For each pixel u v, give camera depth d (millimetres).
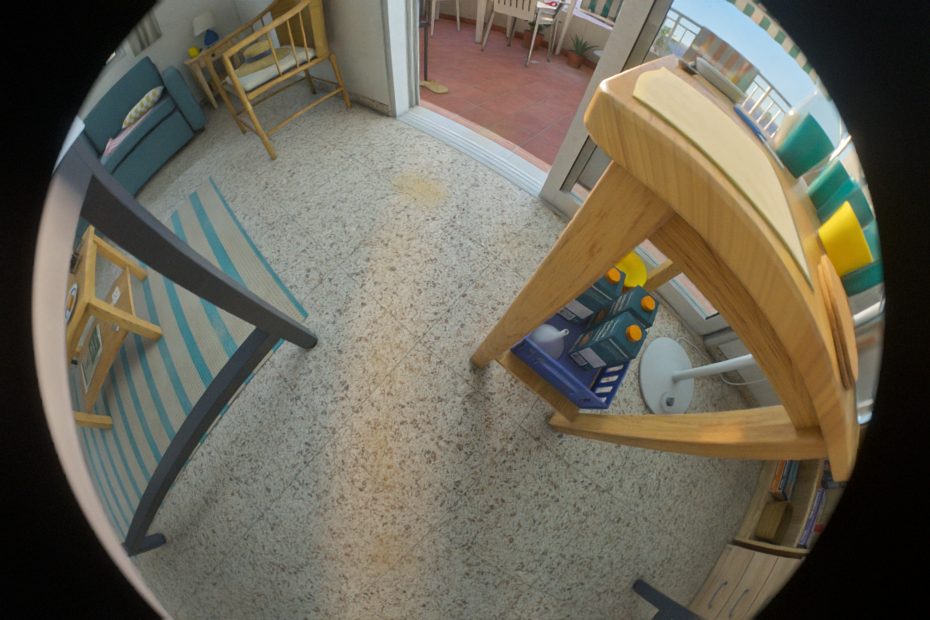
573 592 508
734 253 77
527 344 530
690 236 121
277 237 872
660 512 610
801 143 110
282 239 870
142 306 697
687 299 817
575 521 610
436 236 916
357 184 986
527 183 1051
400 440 675
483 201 994
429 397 725
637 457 688
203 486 520
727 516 572
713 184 68
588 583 519
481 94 1346
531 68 1643
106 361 455
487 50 1744
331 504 584
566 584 522
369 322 788
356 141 1093
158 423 553
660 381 758
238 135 1126
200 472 536
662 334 857
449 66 1513
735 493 611
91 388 389
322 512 570
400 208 951
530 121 1266
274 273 814
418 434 686
